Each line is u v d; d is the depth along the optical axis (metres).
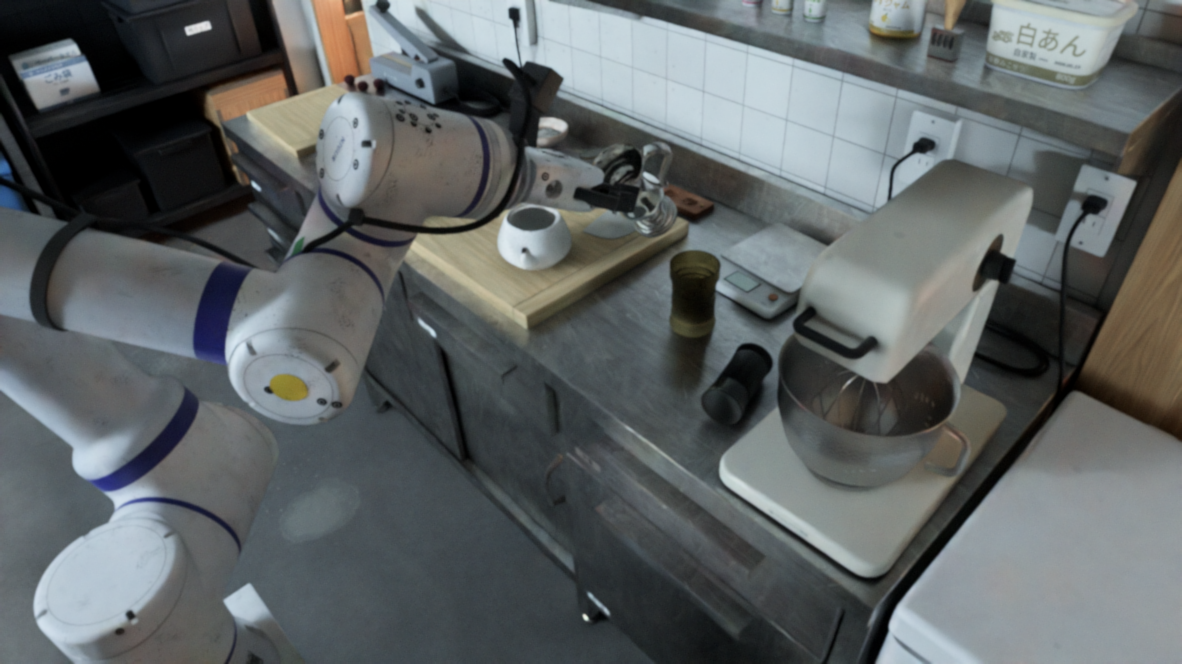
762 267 1.292
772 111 1.369
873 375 0.731
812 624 0.946
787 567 0.929
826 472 0.864
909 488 0.910
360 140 0.612
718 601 1.071
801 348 0.940
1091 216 1.007
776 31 1.013
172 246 3.021
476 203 0.709
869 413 0.973
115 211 2.824
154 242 3.052
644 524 1.176
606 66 1.647
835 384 0.986
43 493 2.027
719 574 1.069
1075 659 0.717
